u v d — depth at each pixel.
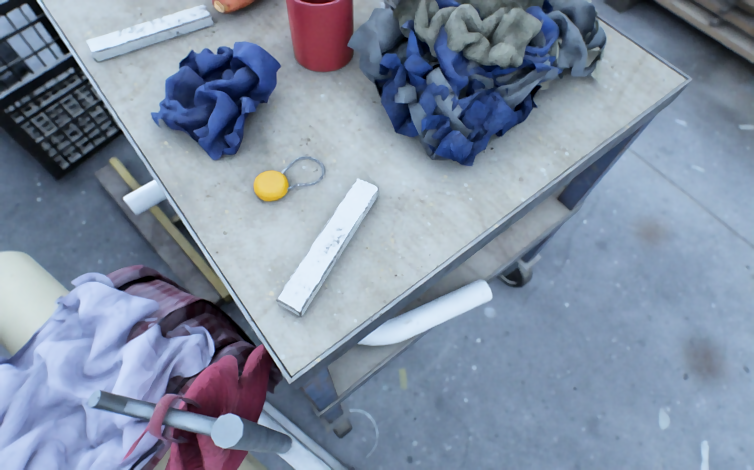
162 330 0.549
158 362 0.508
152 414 0.309
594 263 1.298
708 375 1.159
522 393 1.121
